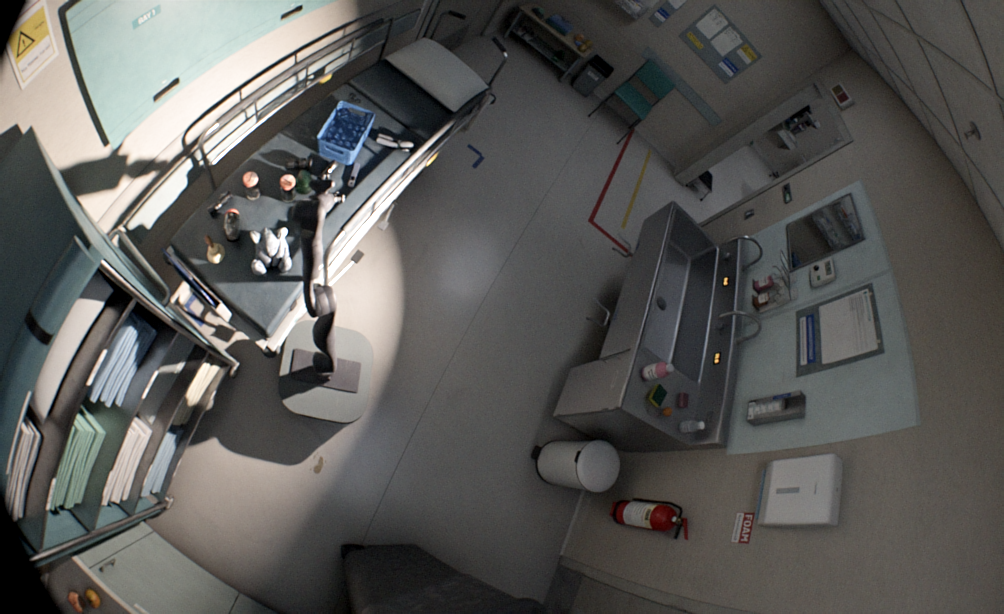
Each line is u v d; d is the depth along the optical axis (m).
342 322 1.863
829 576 0.904
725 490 1.575
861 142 2.103
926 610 0.516
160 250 0.937
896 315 1.343
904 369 1.178
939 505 0.738
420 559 1.347
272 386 1.488
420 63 1.777
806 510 1.087
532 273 2.798
